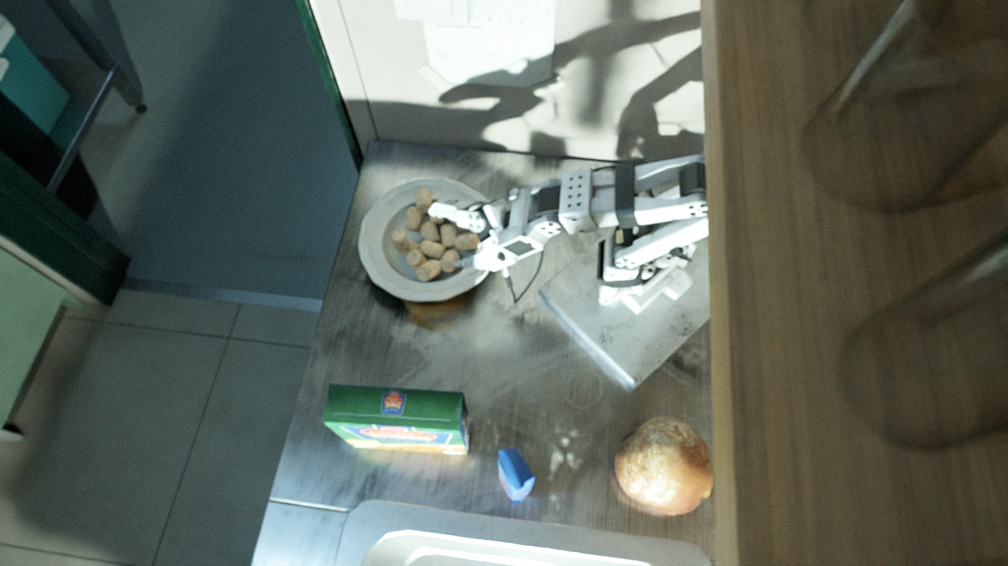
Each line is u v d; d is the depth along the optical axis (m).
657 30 0.640
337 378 0.707
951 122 0.324
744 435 0.251
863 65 0.343
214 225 1.855
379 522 0.634
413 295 0.716
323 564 0.619
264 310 1.727
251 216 1.868
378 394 0.565
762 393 0.259
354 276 0.766
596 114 0.768
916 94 0.333
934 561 0.229
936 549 0.231
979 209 0.299
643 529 0.631
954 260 0.287
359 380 0.706
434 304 0.748
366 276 0.766
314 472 0.660
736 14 0.362
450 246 0.762
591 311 0.725
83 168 1.958
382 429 0.567
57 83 1.775
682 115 0.750
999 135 0.320
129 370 1.651
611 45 0.666
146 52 2.189
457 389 0.700
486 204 0.625
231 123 2.035
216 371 1.648
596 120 0.778
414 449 0.656
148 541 1.457
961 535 0.233
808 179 0.308
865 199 0.302
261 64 2.155
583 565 0.748
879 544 0.232
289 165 1.954
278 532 0.633
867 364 0.264
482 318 0.739
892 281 0.282
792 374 0.262
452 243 0.758
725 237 0.296
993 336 0.269
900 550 0.231
